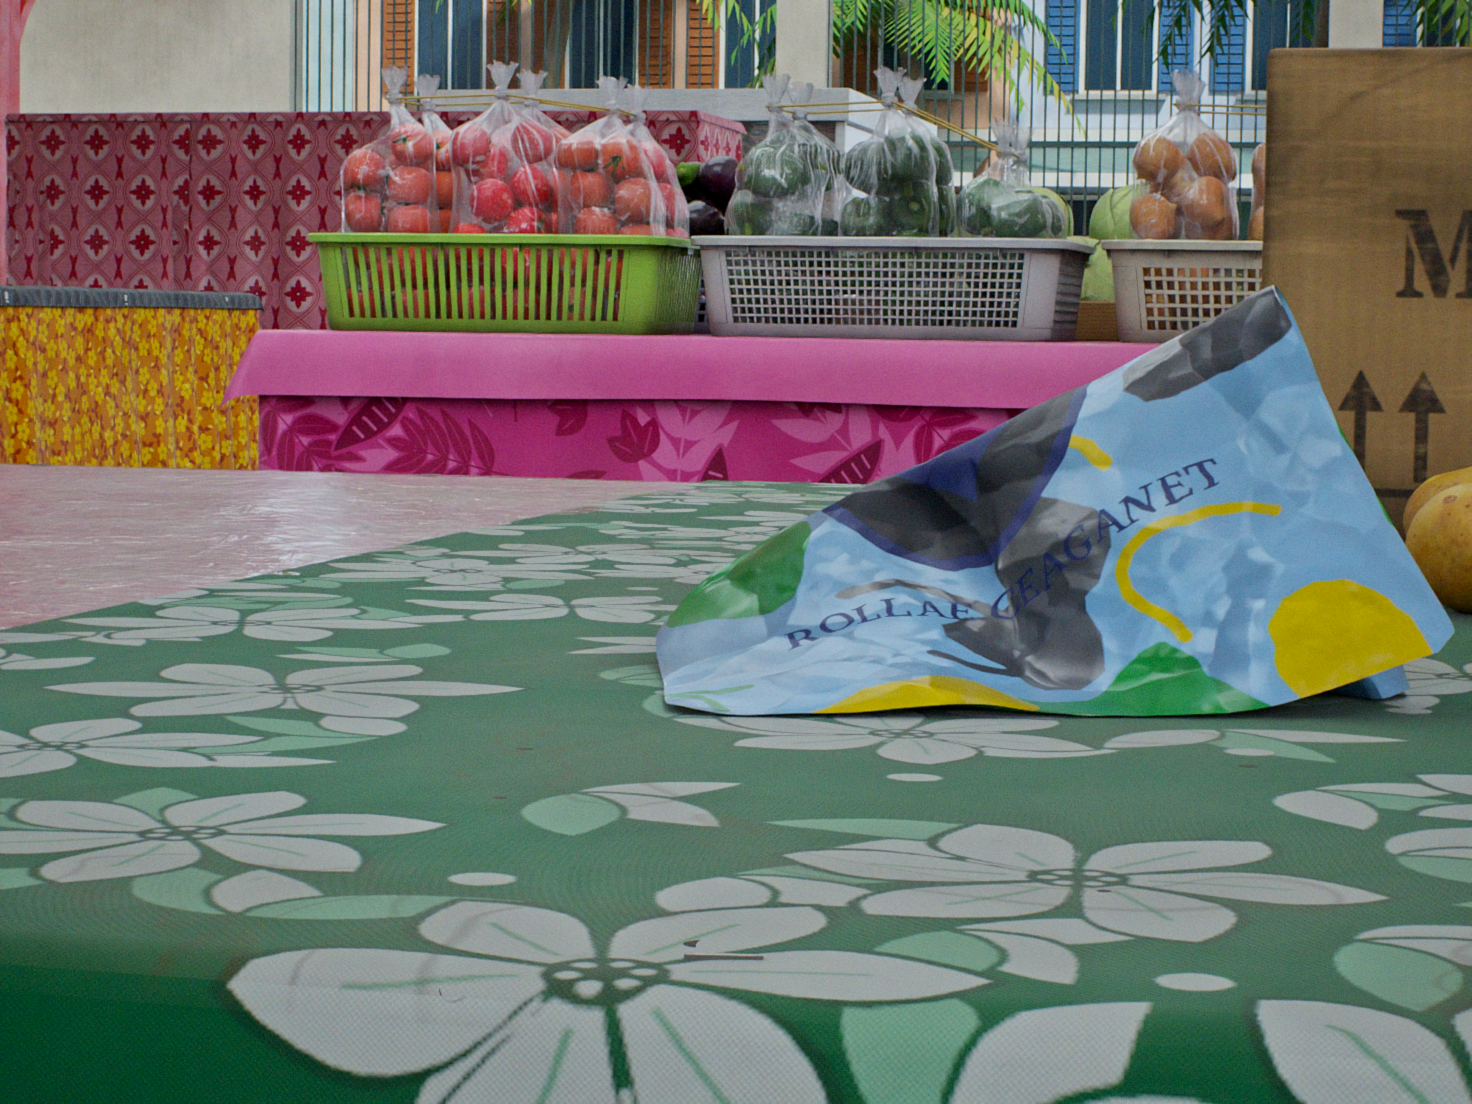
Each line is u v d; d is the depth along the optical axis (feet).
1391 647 2.362
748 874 1.659
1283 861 1.732
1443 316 4.136
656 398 10.821
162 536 4.198
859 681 2.391
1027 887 1.641
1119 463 2.532
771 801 1.905
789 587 2.618
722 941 1.484
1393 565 2.406
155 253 47.653
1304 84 4.174
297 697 2.409
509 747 2.131
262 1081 1.412
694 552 3.964
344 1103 1.401
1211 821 1.856
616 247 11.027
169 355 32.852
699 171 12.622
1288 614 2.391
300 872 1.647
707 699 2.362
